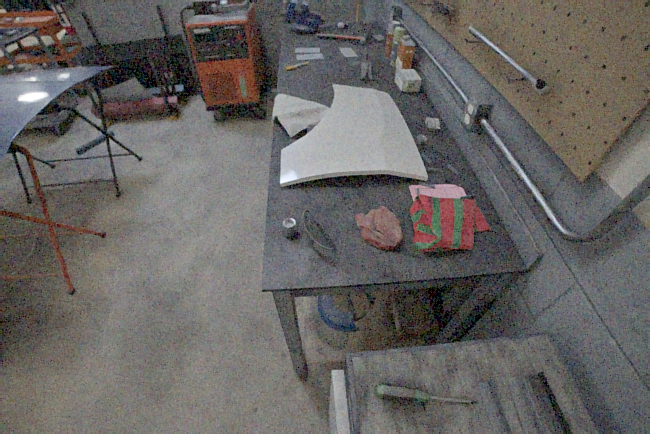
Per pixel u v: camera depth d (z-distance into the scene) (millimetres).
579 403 553
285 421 1326
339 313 1212
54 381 1409
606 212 570
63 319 1626
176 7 2675
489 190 981
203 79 2567
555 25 627
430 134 1227
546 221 743
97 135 2874
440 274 804
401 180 1044
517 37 753
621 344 547
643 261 503
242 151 2631
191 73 3072
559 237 701
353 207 963
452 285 1325
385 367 614
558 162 690
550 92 663
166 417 1323
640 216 505
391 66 1673
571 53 594
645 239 498
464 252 849
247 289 1776
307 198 990
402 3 1694
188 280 1811
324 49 1844
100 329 1594
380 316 1468
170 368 1472
